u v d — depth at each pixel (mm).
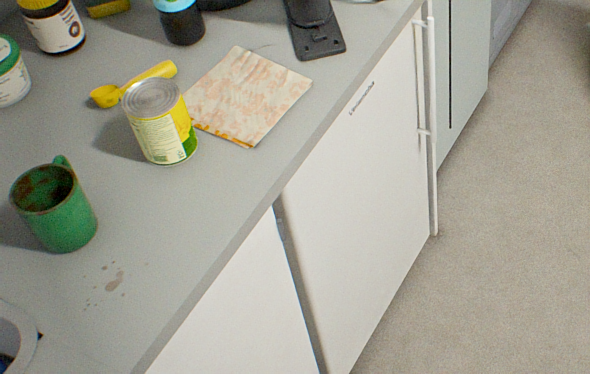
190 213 1102
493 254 2129
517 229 2179
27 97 1237
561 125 2414
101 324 997
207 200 1116
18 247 1067
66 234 1032
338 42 1302
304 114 1217
